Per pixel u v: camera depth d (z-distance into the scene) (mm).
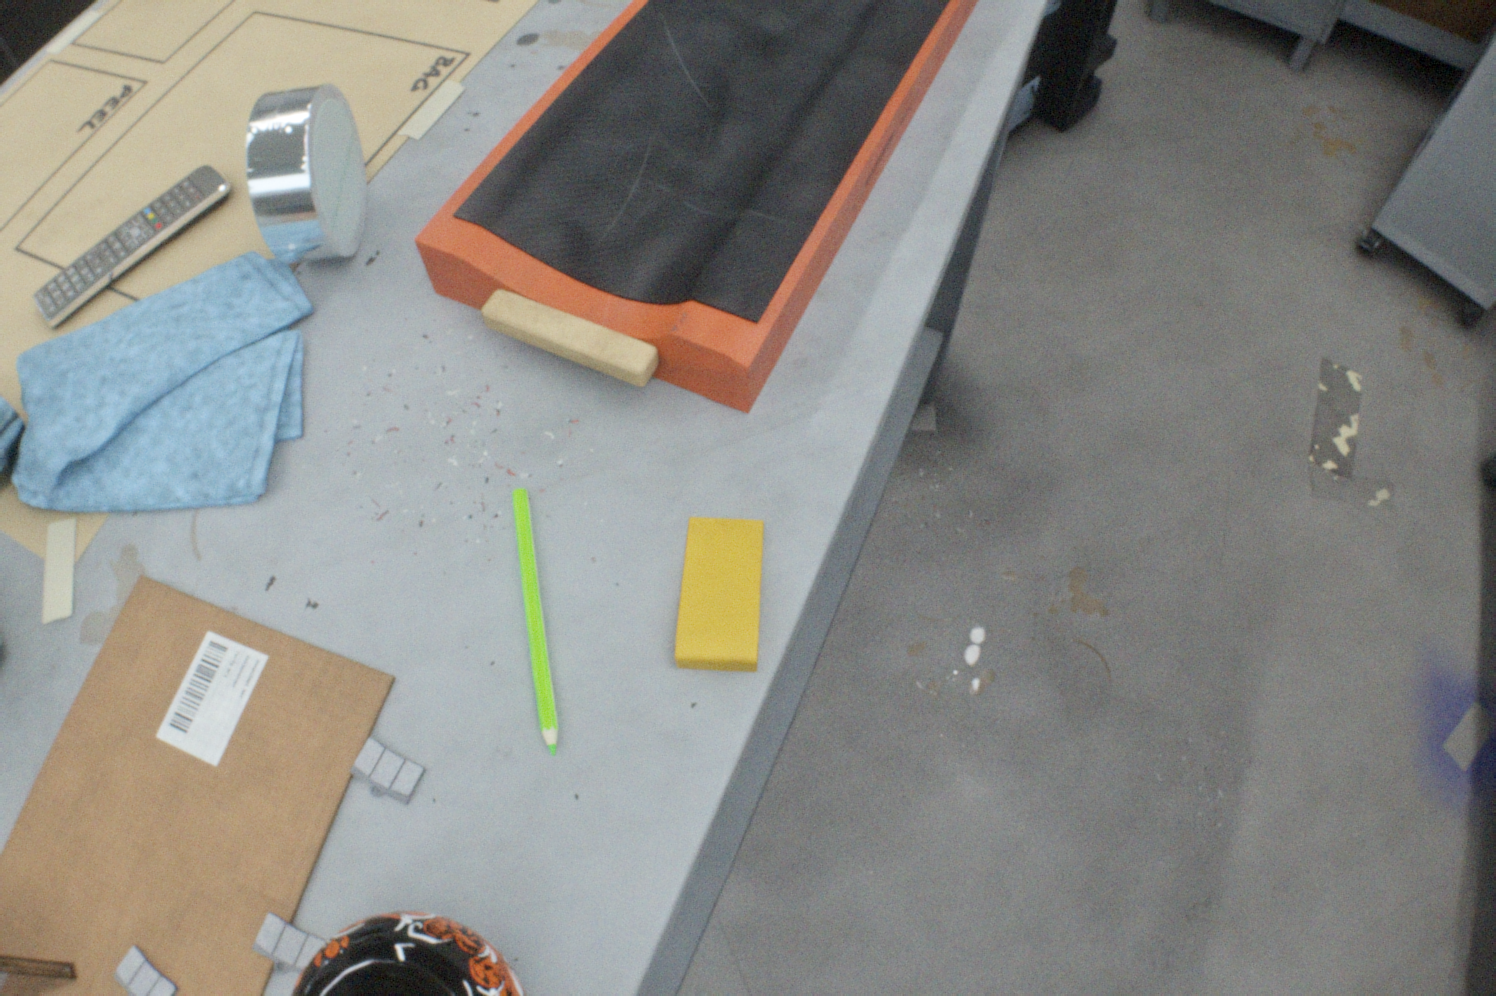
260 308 662
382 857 490
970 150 782
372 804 505
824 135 695
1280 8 2193
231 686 531
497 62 836
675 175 706
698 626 546
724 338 600
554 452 625
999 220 1974
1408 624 1521
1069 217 1988
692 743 531
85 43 880
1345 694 1457
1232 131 2173
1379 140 2203
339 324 677
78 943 445
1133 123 2164
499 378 654
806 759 1406
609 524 599
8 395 639
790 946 1266
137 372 612
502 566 583
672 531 598
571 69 737
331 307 685
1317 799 1368
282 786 503
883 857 1333
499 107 802
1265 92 2269
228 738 515
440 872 488
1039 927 1280
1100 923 1281
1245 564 1580
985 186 1251
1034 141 2111
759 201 658
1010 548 1589
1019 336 1817
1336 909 1278
